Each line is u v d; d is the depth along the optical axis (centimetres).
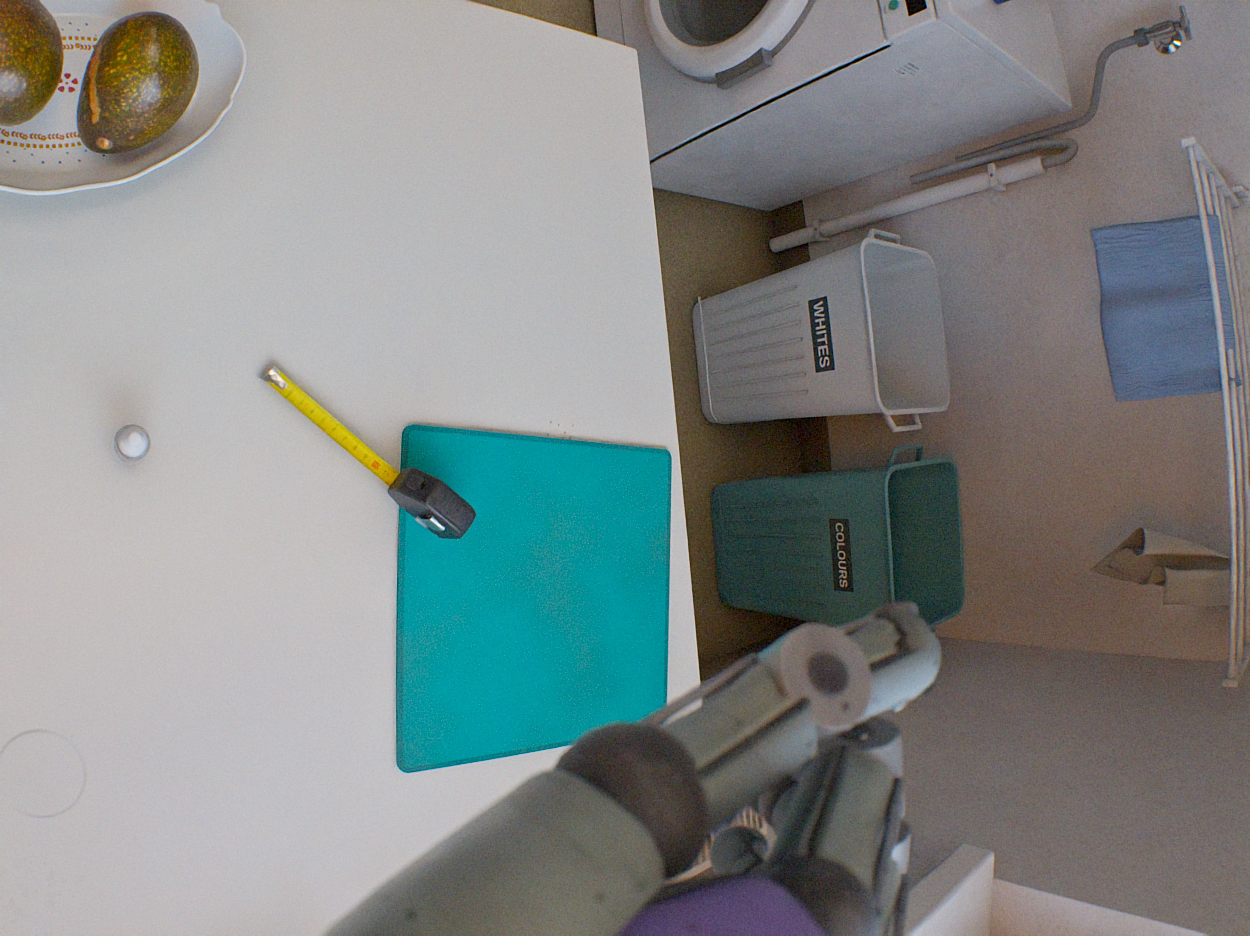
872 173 170.2
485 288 60.6
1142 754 95.9
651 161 154.0
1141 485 134.8
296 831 48.8
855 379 143.2
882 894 8.9
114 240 42.9
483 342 60.3
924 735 118.4
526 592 61.5
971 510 165.4
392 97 55.6
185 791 44.3
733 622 184.1
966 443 165.0
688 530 175.6
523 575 61.4
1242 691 108.2
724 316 170.1
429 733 55.4
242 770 46.8
